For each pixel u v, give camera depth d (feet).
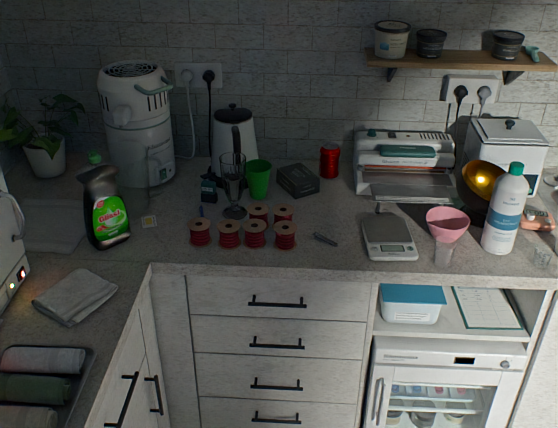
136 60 5.545
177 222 5.204
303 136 6.146
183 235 5.029
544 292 4.846
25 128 6.281
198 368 5.463
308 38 5.576
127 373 4.385
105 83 5.143
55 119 6.201
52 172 5.851
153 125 5.372
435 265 4.692
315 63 5.706
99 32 5.659
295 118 6.039
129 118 5.158
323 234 5.059
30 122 6.238
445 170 5.753
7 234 4.128
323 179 5.906
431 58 5.274
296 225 4.854
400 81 5.758
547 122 5.906
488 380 5.229
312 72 5.758
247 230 4.785
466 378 5.231
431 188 5.440
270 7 5.437
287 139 6.176
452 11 5.364
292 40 5.595
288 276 4.700
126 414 4.395
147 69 5.320
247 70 5.784
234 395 5.646
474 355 5.094
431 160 5.608
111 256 4.762
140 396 4.773
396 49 5.222
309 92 5.874
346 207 5.445
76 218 5.220
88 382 3.636
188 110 6.057
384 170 5.738
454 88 5.613
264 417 5.803
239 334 5.187
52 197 5.560
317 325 5.074
